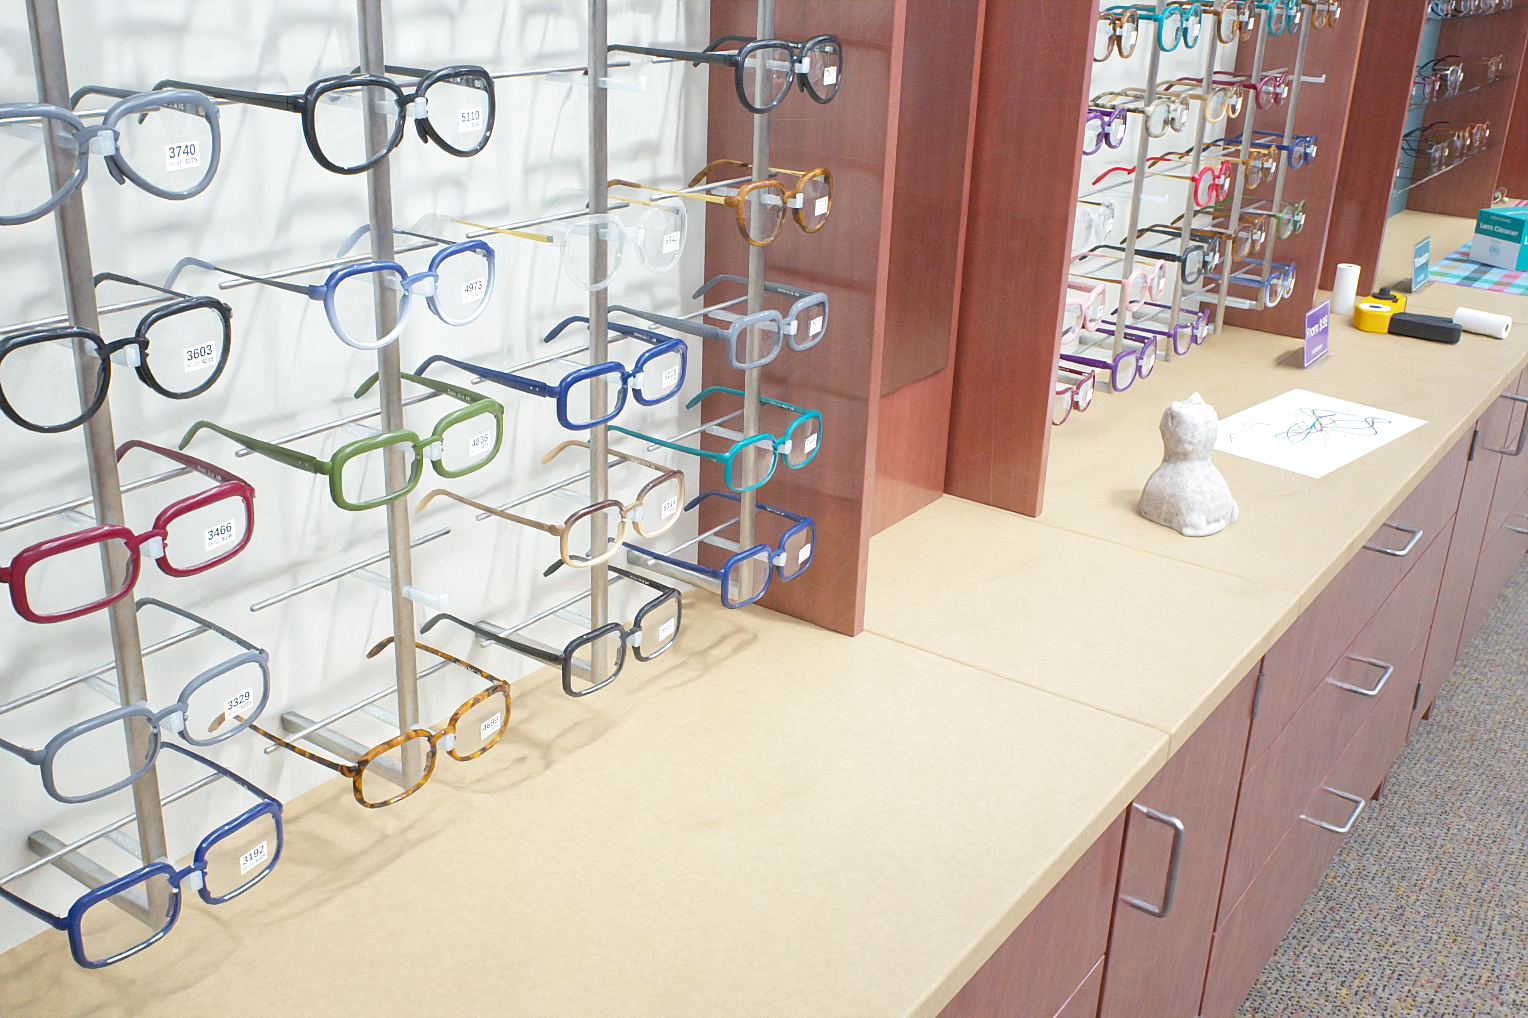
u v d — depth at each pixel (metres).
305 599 1.074
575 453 1.280
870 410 1.309
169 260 0.919
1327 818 2.104
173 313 0.746
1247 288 2.459
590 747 1.193
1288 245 2.402
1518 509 3.042
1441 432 2.013
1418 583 2.252
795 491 1.377
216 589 1.008
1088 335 2.149
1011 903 1.029
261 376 0.996
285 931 0.971
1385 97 2.607
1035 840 1.098
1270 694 1.628
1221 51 2.308
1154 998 1.533
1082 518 1.681
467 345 1.144
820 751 1.201
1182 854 1.483
